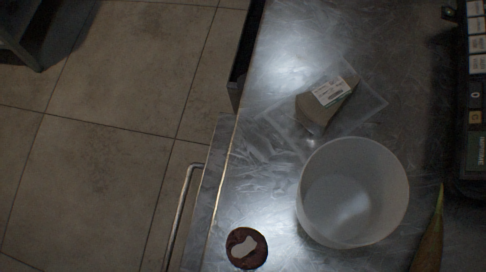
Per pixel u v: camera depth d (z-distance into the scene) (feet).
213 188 2.184
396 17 2.294
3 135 4.878
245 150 2.054
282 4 2.396
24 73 5.244
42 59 5.299
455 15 2.054
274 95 2.158
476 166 1.541
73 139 4.735
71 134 4.765
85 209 4.371
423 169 1.923
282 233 1.877
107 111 4.836
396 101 2.080
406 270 1.742
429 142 1.974
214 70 4.906
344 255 1.806
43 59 5.296
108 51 5.199
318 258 1.814
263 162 2.021
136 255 4.123
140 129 4.694
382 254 1.787
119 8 5.491
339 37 2.267
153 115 4.749
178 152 4.537
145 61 5.064
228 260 1.850
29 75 5.216
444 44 2.194
